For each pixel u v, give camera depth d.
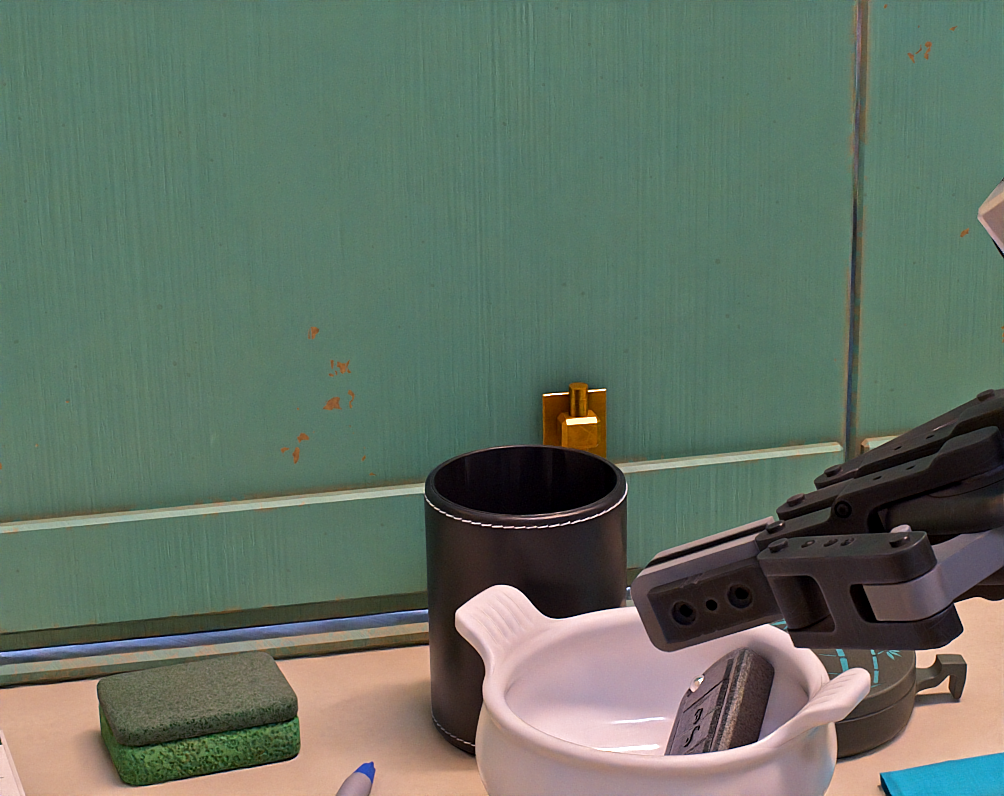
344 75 0.932
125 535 0.967
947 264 1.018
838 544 0.532
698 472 1.015
